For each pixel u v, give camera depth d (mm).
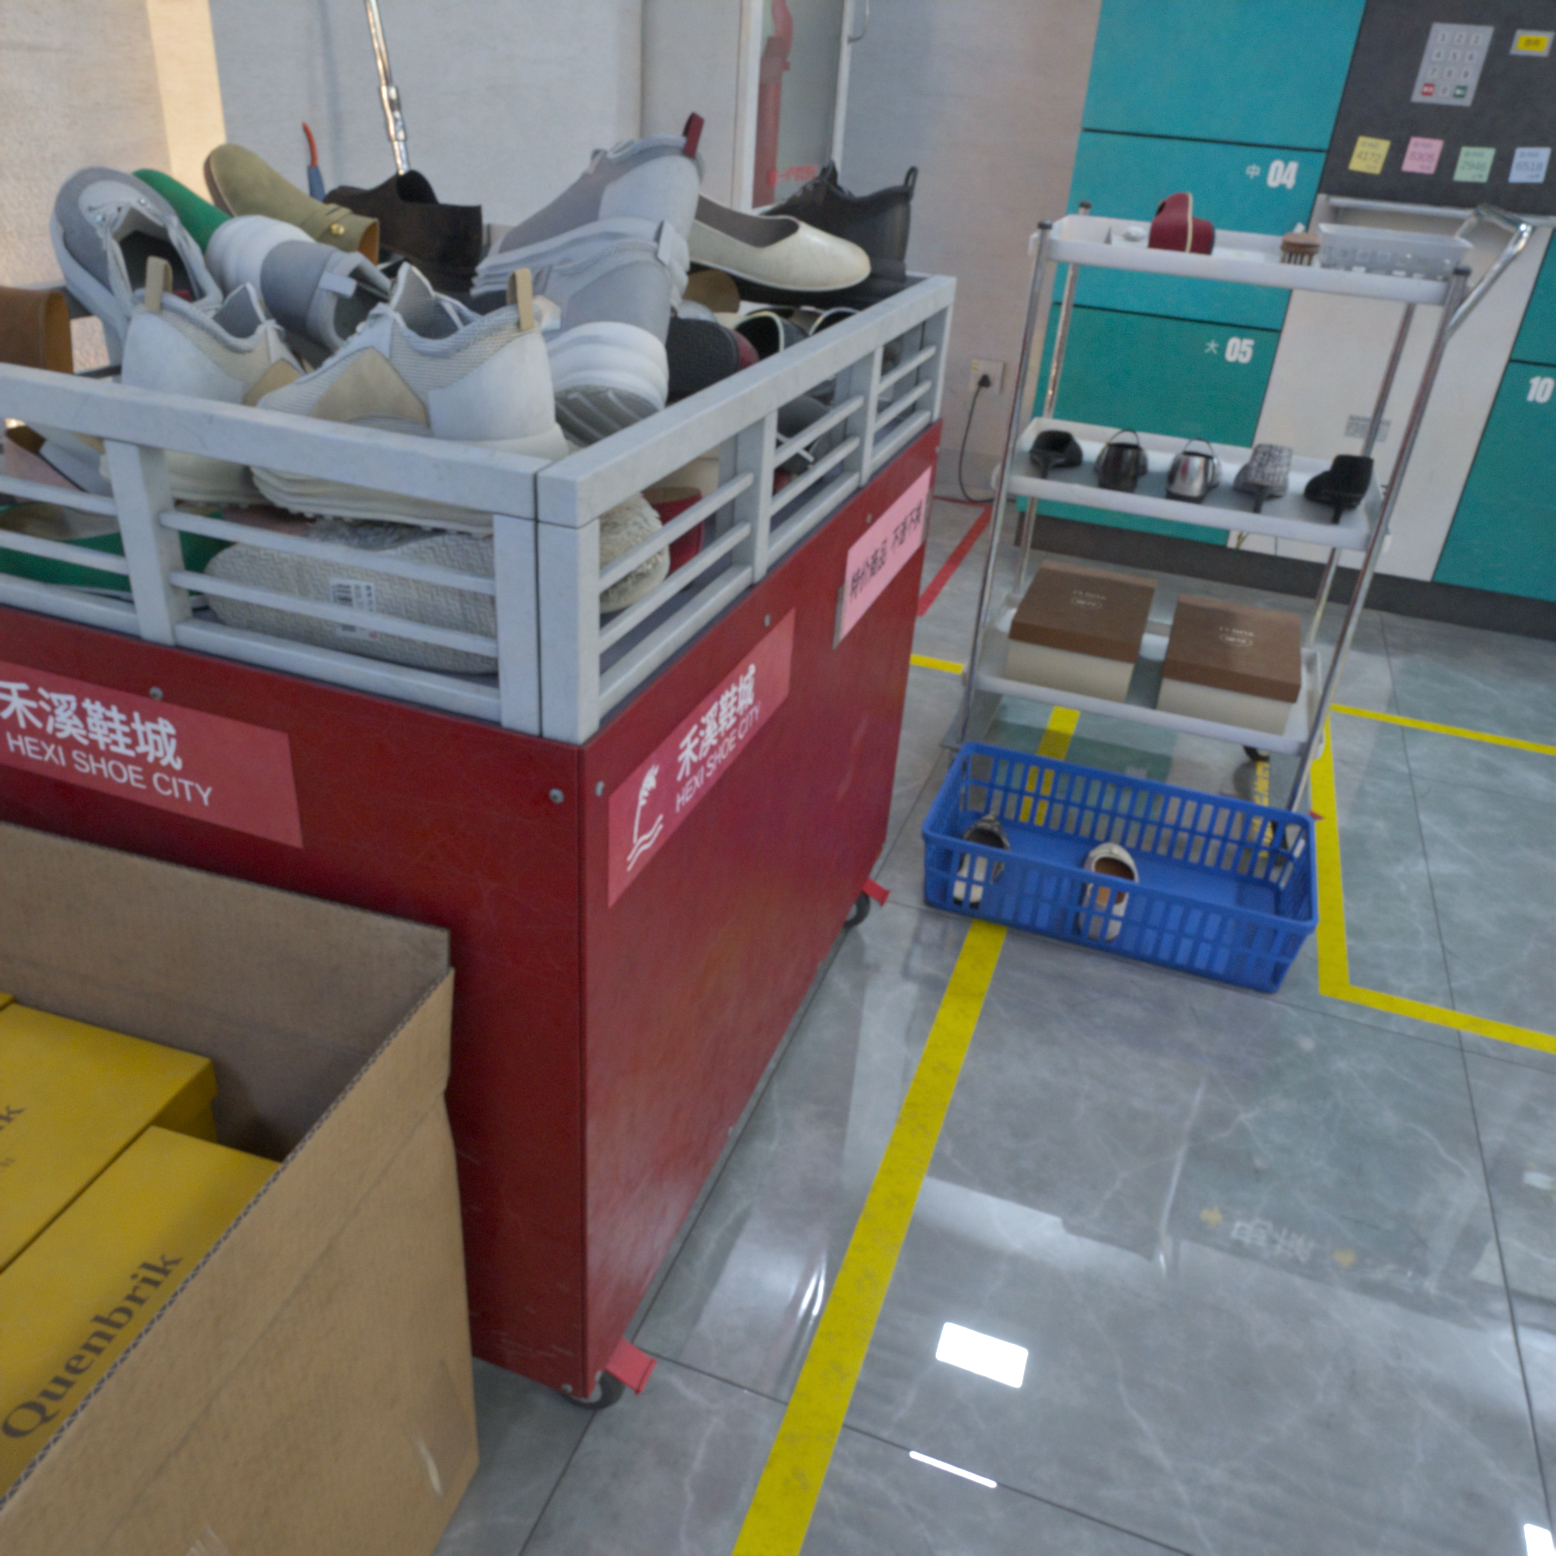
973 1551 1028
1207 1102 1505
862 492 1187
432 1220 864
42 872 874
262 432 697
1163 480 1959
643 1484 1057
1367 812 2154
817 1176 1363
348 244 1165
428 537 762
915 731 2300
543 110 2280
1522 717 2543
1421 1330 1245
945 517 3427
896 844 1959
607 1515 1032
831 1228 1303
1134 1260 1295
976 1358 1183
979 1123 1449
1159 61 2653
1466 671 2733
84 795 880
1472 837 2105
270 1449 706
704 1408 1120
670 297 890
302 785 802
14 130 1387
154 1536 614
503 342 692
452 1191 888
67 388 730
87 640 809
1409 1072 1578
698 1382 1141
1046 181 3278
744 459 920
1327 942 1810
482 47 2067
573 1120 858
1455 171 2569
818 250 1250
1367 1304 1267
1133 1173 1398
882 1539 1031
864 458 1191
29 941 904
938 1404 1139
